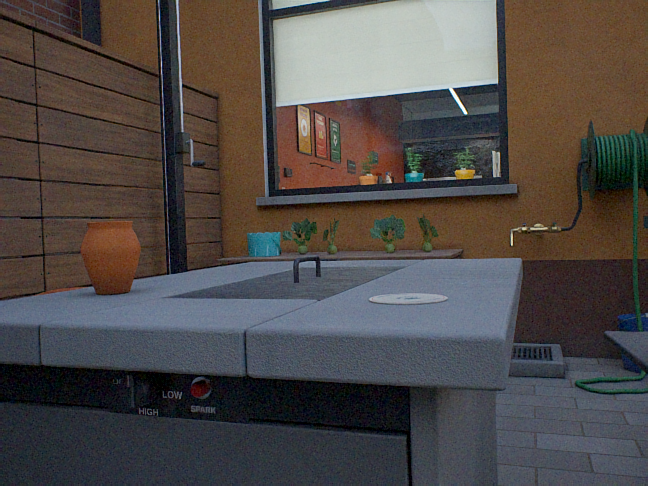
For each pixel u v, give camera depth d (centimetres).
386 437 62.7
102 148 270.2
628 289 299.8
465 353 53.0
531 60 310.8
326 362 57.3
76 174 254.3
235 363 60.5
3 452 80.0
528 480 165.6
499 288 87.4
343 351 56.7
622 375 270.5
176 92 297.7
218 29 368.9
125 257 96.4
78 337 66.8
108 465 74.4
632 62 295.6
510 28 313.5
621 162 271.3
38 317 73.5
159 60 296.0
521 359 282.6
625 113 297.4
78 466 75.9
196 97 347.9
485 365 52.5
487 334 52.9
